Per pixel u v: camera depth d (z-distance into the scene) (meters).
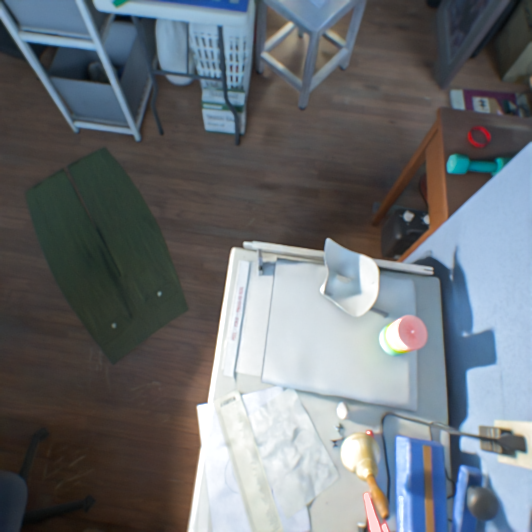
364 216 1.814
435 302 0.900
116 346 1.569
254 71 2.127
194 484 1.403
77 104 1.802
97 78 1.910
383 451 0.784
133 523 1.357
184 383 1.529
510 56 2.064
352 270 0.859
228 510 0.740
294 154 1.933
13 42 1.906
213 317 1.627
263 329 0.868
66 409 1.486
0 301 1.633
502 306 0.713
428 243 1.076
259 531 0.729
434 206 1.130
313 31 1.616
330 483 0.761
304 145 1.954
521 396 0.636
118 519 1.360
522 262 0.672
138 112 2.009
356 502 0.751
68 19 1.380
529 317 0.638
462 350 0.834
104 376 1.532
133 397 1.506
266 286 0.904
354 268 0.858
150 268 1.690
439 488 0.696
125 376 1.534
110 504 1.376
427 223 1.538
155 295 1.646
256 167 1.901
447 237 0.965
